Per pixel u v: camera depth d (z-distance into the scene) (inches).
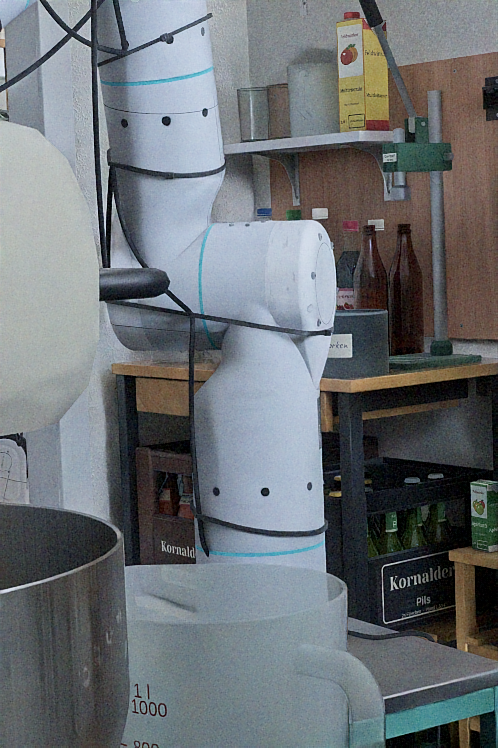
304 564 58.65
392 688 57.12
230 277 57.32
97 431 131.37
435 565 116.00
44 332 21.11
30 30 126.80
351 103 122.45
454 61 120.23
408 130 116.11
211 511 58.61
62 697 19.77
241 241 57.75
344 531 109.06
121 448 129.08
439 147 116.46
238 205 139.59
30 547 25.03
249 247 57.49
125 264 58.61
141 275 23.23
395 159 114.09
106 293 22.85
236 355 57.72
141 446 134.24
